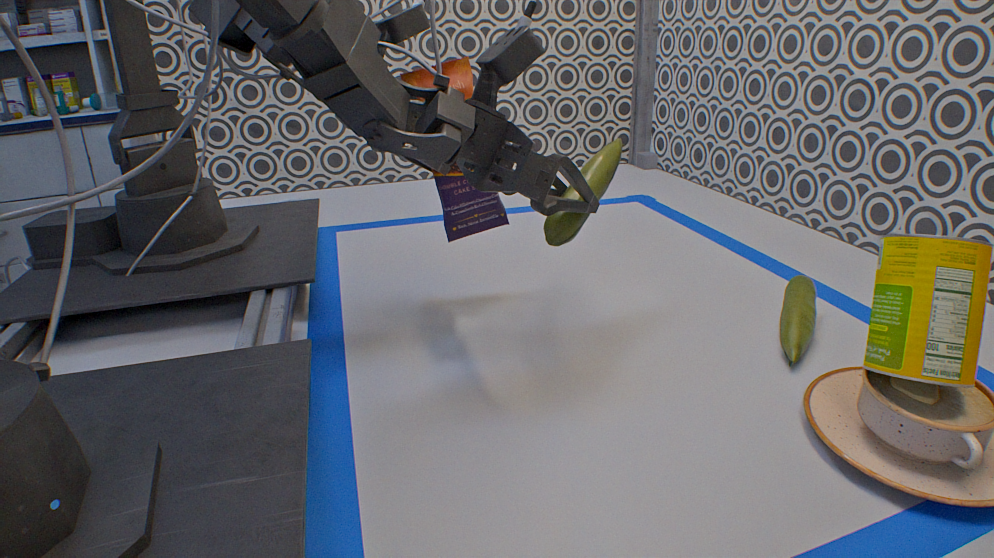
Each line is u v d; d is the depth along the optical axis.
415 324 0.612
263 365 0.448
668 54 1.230
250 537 0.286
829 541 0.328
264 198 1.151
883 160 0.753
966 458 0.356
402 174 1.251
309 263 0.662
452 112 0.443
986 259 0.350
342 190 1.195
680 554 0.327
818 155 0.868
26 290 0.602
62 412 0.386
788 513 0.352
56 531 0.264
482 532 0.347
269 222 0.825
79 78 1.814
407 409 0.469
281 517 0.299
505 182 0.453
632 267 0.756
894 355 0.370
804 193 0.909
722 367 0.519
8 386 0.272
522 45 0.451
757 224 0.928
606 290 0.687
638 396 0.480
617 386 0.495
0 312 0.548
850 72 0.782
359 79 0.390
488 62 0.453
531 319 0.619
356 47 0.392
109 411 0.388
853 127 0.794
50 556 0.257
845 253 0.796
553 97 1.285
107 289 0.600
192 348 0.568
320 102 1.142
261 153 1.145
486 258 0.796
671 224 0.932
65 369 0.528
